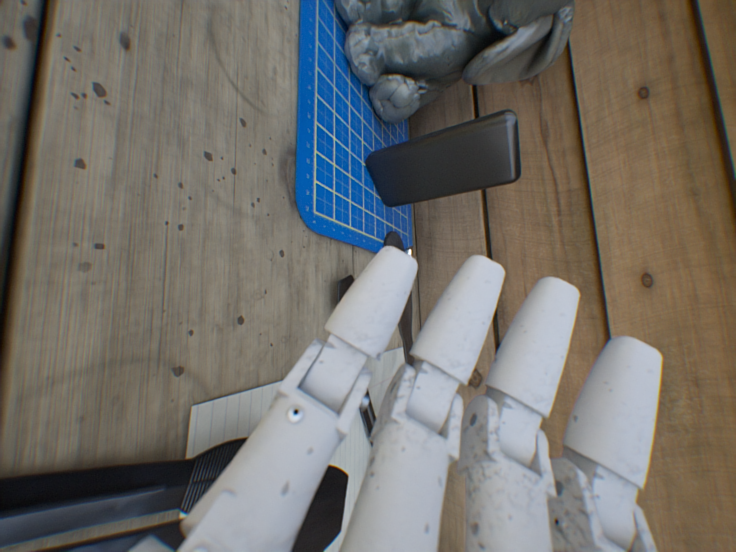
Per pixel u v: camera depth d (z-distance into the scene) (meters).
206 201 0.140
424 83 0.307
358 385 0.052
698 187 0.314
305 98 0.212
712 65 0.312
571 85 0.386
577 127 0.378
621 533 0.051
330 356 0.054
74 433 0.092
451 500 0.366
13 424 0.081
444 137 0.246
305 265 0.201
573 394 0.350
